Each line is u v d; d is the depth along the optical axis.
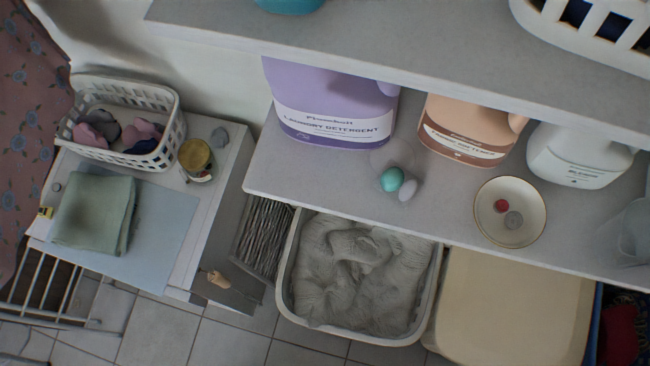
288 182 0.629
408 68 0.288
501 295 1.007
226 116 1.052
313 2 0.278
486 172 0.627
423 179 0.626
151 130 0.963
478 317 0.993
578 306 0.993
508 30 0.297
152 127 0.958
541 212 0.590
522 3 0.278
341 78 0.517
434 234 0.601
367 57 0.291
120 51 0.887
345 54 0.293
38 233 0.952
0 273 0.699
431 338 1.197
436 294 1.248
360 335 1.007
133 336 1.572
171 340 1.567
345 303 1.097
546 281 1.013
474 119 0.530
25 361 1.409
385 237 1.117
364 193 0.621
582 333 0.977
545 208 0.587
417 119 0.654
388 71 0.292
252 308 1.491
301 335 1.566
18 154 0.727
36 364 1.464
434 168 0.630
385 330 1.102
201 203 0.965
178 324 1.585
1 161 0.689
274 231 1.370
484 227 0.595
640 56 0.263
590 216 0.603
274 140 0.649
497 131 0.542
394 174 0.610
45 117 0.799
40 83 0.754
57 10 0.791
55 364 1.539
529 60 0.289
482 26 0.298
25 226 0.762
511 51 0.291
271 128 0.655
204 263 0.958
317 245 1.119
